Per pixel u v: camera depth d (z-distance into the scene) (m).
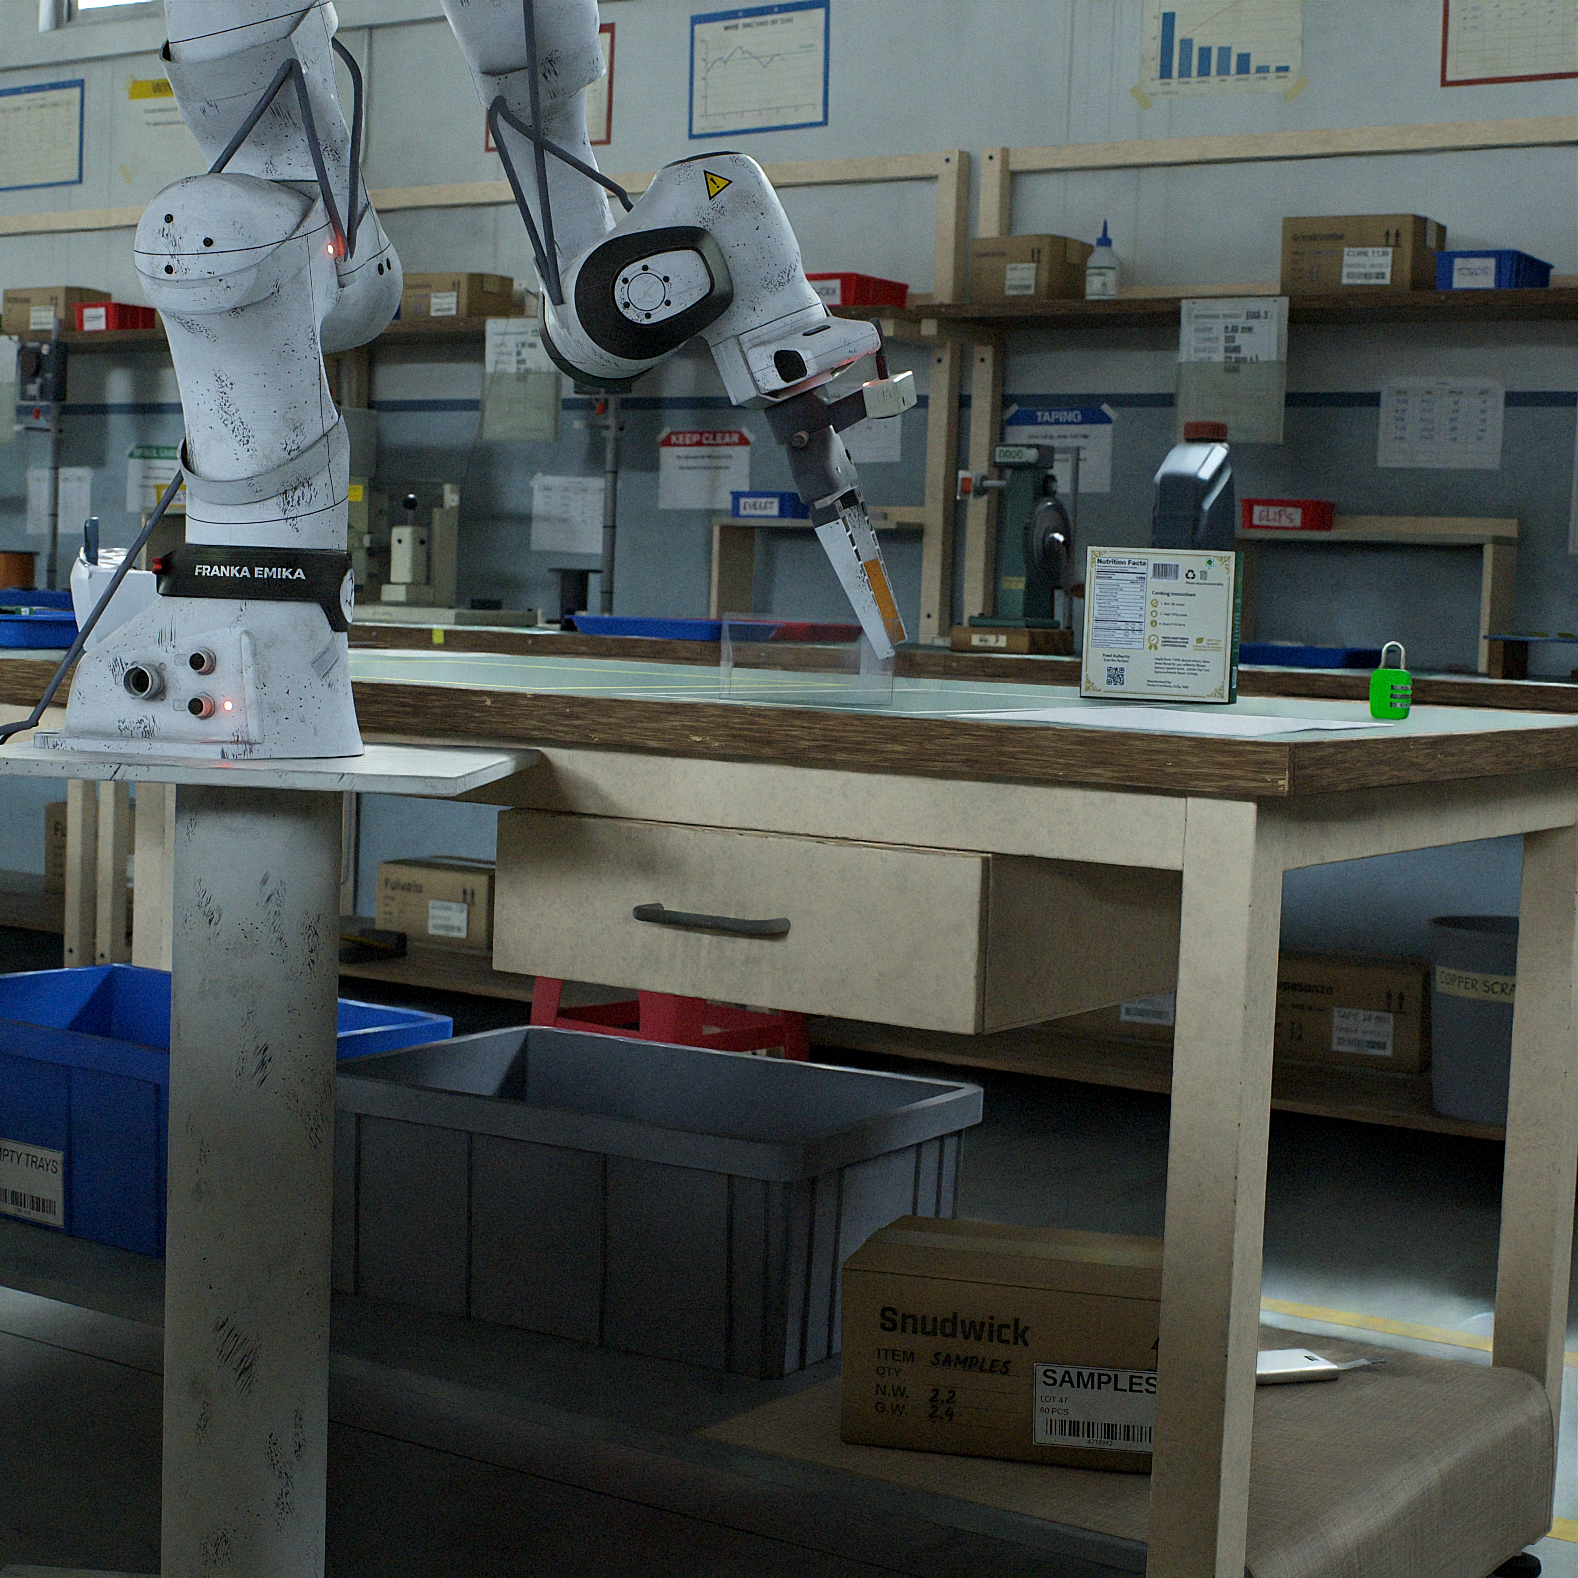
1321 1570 1.920
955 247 4.900
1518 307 4.188
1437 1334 3.197
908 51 5.002
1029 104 4.870
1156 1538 1.809
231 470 1.844
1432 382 4.478
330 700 1.876
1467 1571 2.168
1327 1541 1.939
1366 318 4.439
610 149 5.381
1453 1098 3.916
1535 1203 2.354
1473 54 4.418
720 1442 2.083
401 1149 2.432
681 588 5.323
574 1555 2.360
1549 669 4.390
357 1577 2.285
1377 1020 4.295
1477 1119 3.888
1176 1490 1.799
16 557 5.793
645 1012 4.007
